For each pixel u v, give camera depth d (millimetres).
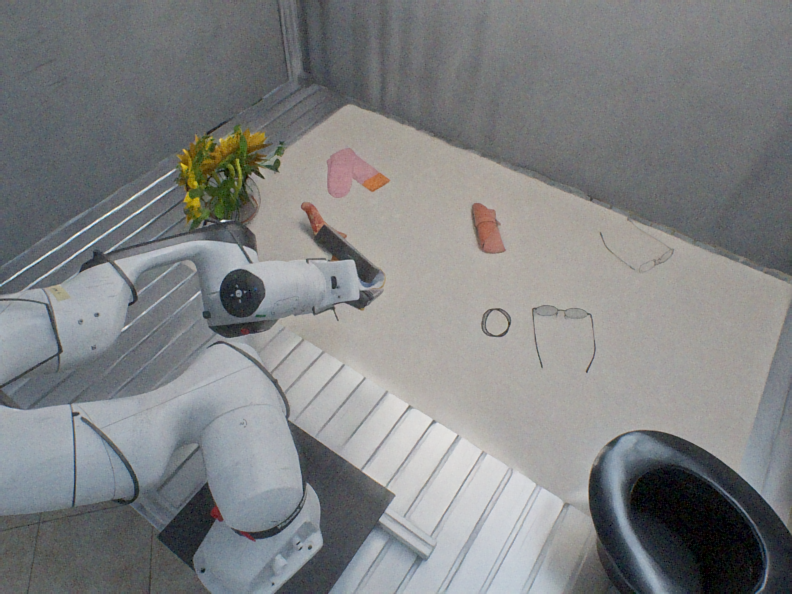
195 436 706
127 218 1508
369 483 1020
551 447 1107
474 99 1609
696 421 1147
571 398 1177
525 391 1186
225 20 1621
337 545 952
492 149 1688
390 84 1755
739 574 858
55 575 1598
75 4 1264
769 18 1096
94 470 583
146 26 1430
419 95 1727
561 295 1355
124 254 770
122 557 1630
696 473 886
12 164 1311
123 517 1702
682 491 932
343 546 951
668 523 1010
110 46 1380
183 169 1329
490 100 1590
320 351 1244
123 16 1367
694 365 1233
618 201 1552
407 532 977
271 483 637
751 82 1185
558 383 1199
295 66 1892
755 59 1153
